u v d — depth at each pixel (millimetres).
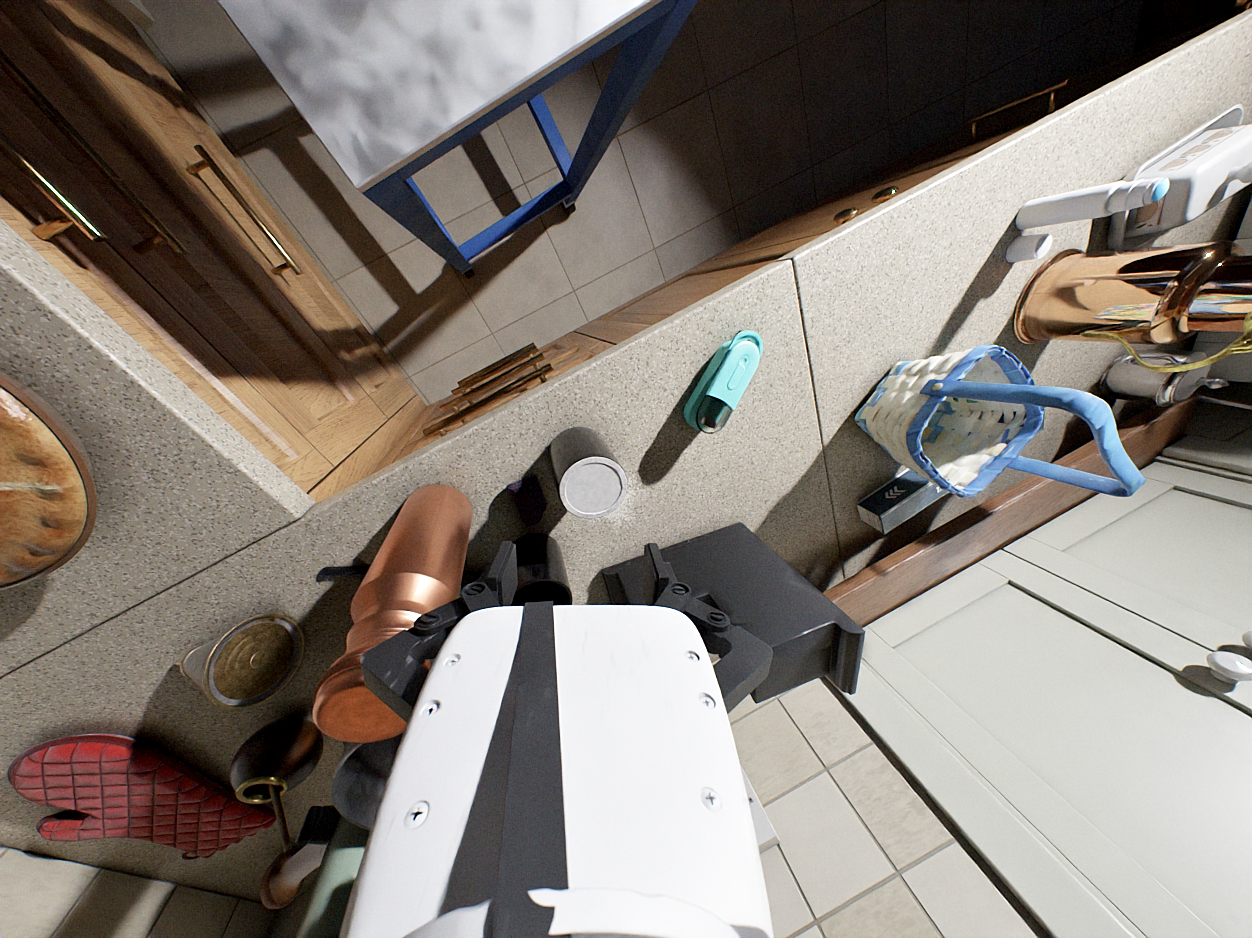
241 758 446
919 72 1177
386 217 992
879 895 419
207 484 366
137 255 430
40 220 356
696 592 464
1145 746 436
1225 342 633
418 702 110
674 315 441
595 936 57
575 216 1102
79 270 361
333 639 477
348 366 764
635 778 88
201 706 469
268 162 894
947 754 479
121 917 530
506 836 68
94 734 439
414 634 155
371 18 279
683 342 431
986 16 1159
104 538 363
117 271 396
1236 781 394
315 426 567
